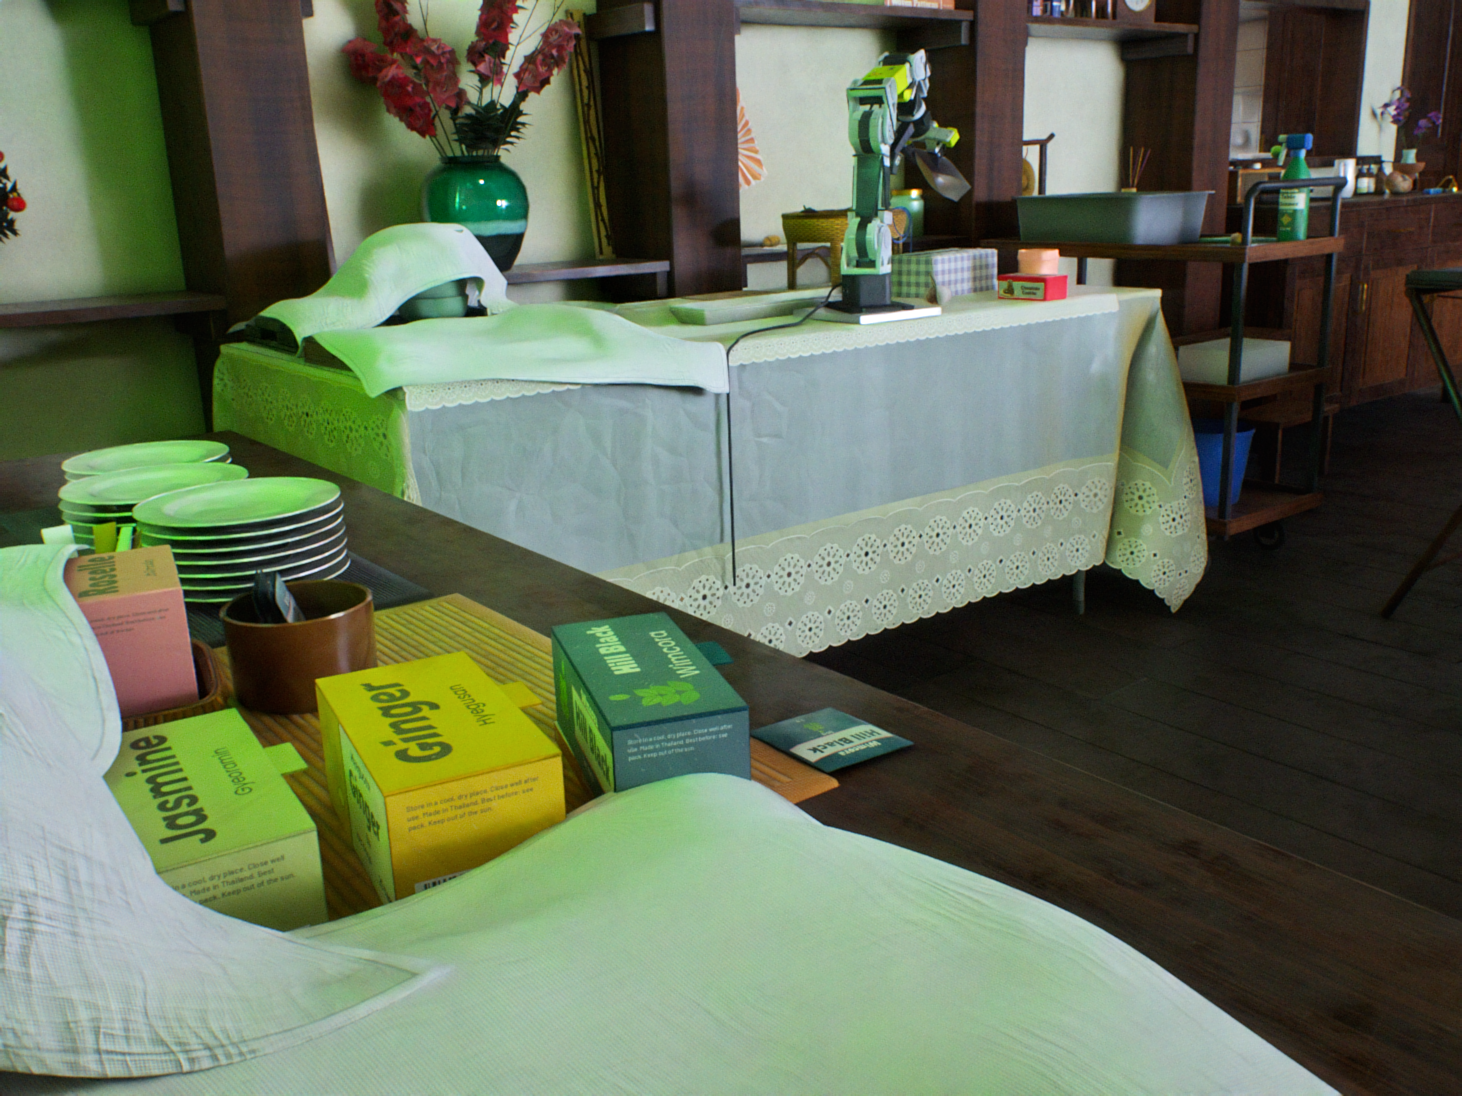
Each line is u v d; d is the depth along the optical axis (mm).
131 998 384
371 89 2892
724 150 3157
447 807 561
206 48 2415
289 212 2563
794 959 417
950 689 2666
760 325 2479
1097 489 2882
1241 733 2416
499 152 3105
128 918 400
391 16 2827
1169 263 4426
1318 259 4541
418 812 556
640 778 610
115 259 2646
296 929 534
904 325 2435
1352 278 4703
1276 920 562
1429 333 2757
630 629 728
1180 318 4432
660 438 2159
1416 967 527
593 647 702
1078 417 2812
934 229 3841
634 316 2716
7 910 378
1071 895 587
